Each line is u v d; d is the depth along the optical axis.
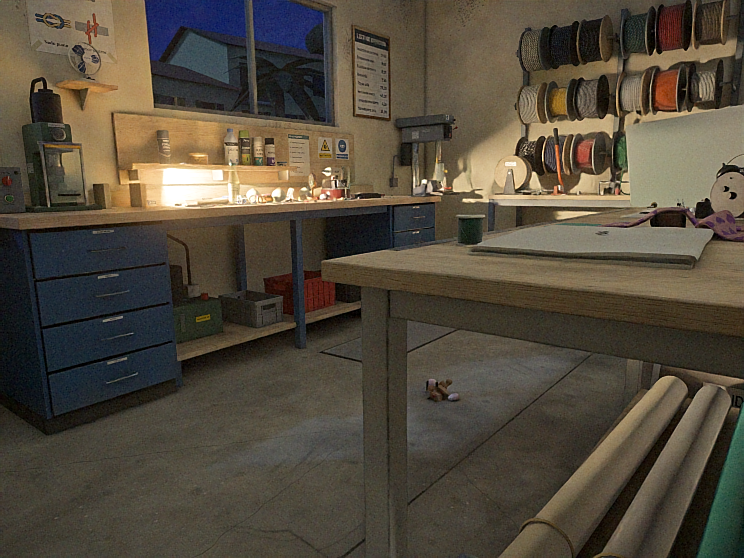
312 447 2.096
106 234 2.286
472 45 4.826
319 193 3.751
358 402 2.520
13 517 1.678
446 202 5.243
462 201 5.133
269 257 3.894
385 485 0.820
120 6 2.891
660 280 0.586
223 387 2.731
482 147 4.919
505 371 2.902
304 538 1.559
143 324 2.461
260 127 3.677
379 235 3.963
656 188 2.877
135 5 2.952
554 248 0.762
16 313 2.226
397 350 0.795
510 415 2.357
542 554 1.081
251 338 3.066
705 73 3.577
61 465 1.988
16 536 1.587
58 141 2.474
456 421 2.304
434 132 4.656
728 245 0.881
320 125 4.152
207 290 3.513
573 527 1.179
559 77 4.404
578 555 1.228
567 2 4.276
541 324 0.628
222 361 3.134
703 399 1.813
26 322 2.170
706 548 1.101
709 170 2.747
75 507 1.726
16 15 2.526
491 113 4.815
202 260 3.459
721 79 3.623
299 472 1.916
